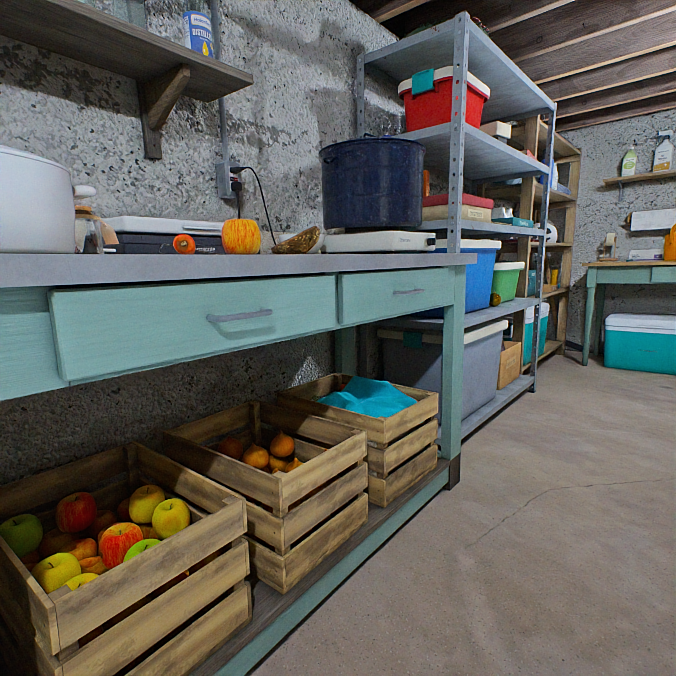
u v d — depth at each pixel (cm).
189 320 66.6
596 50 239.8
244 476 98.2
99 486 116.9
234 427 137.4
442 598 109.4
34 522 88.9
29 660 70.3
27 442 103.0
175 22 121.5
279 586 96.1
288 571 96.1
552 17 216.6
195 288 66.8
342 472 123.1
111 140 111.1
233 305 72.7
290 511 95.8
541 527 136.9
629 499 152.2
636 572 118.2
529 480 165.0
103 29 88.8
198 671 79.2
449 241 163.7
